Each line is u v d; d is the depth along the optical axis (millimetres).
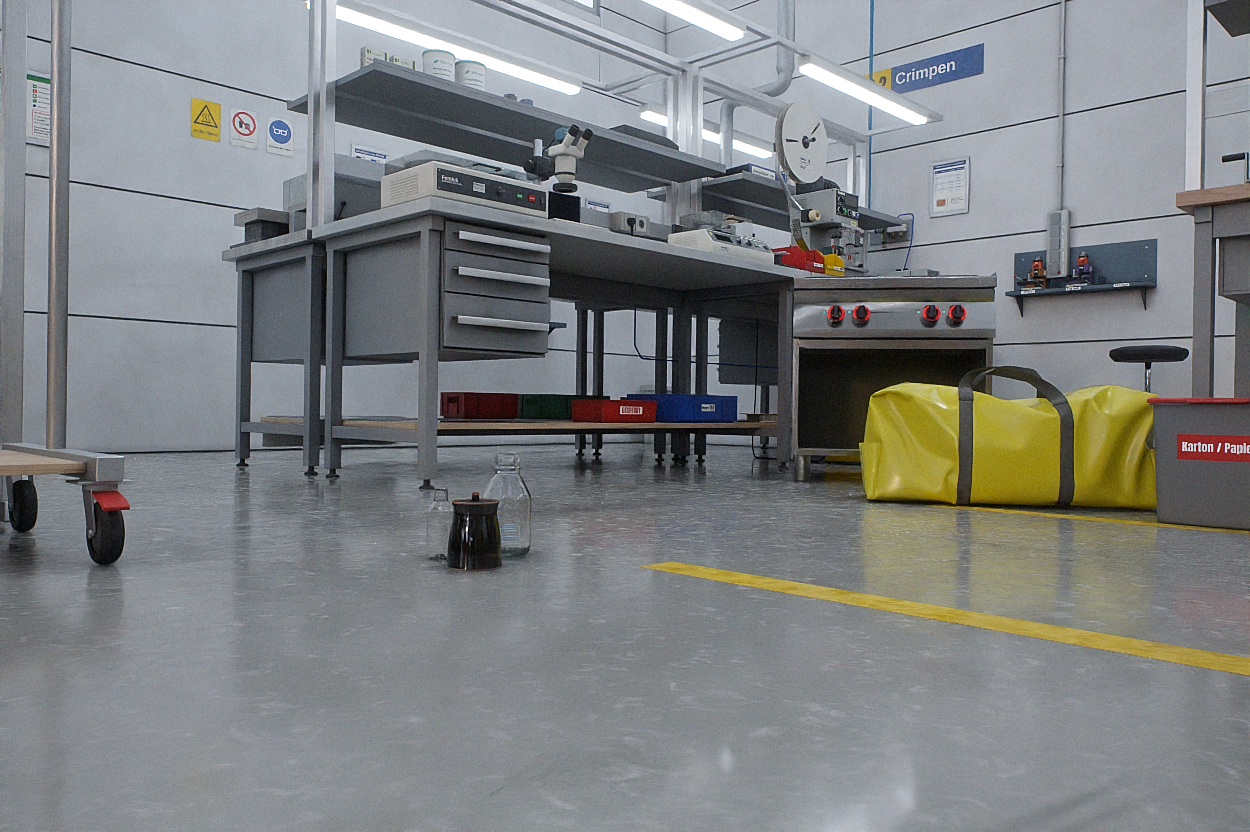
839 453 3377
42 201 4386
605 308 5216
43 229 4390
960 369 3904
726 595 1307
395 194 2988
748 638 1062
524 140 3986
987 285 3240
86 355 4524
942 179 5737
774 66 6633
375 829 570
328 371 3323
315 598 1246
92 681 862
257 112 5095
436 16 5886
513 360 6352
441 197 2869
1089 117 5147
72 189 4473
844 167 6228
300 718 769
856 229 4713
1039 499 2566
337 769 663
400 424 3075
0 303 2021
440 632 1069
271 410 5173
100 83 4551
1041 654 1011
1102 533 2060
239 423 3846
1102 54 5102
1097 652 1023
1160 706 835
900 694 860
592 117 6832
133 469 3559
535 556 1624
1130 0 5006
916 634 1094
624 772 665
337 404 3327
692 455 5304
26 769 655
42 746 699
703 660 966
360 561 1545
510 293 3084
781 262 4205
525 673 909
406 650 988
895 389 2710
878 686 884
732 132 5634
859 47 6156
